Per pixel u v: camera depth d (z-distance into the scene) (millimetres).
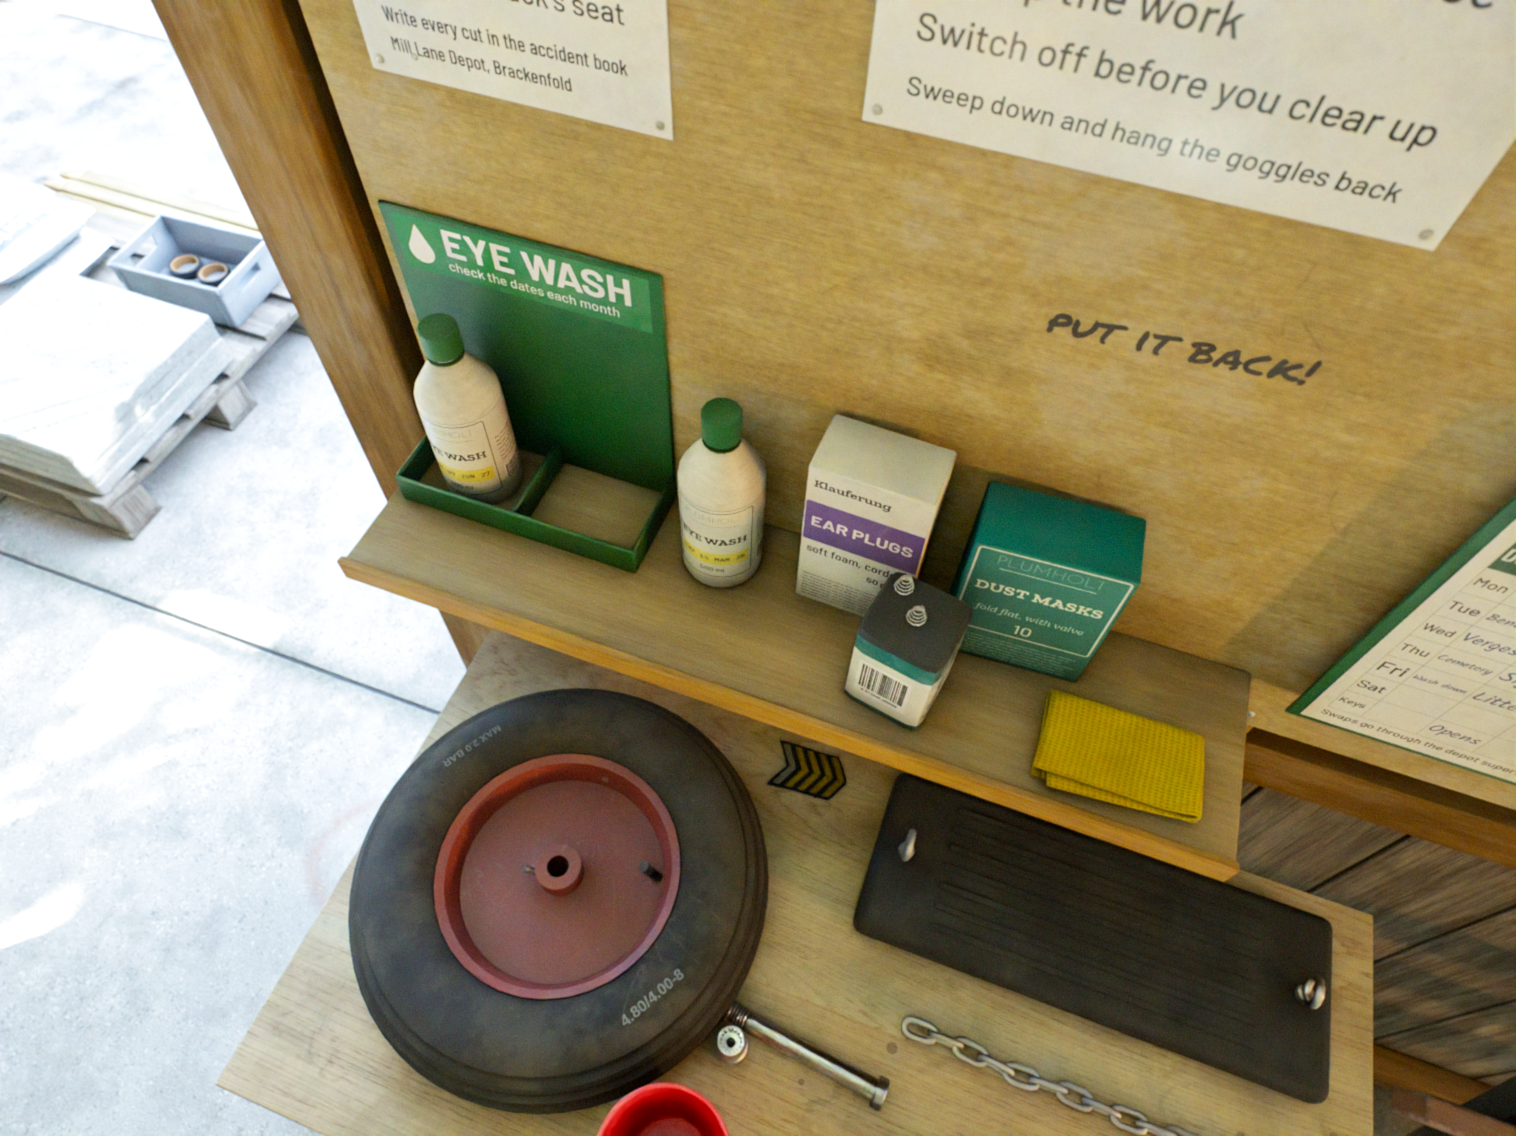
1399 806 894
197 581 2104
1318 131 458
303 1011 886
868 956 927
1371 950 944
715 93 553
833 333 665
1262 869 1167
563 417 843
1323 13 421
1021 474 708
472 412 772
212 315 2352
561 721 952
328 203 728
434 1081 807
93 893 1728
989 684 782
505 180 659
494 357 810
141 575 2109
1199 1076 877
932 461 690
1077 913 923
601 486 886
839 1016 897
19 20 3384
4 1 3462
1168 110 474
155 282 2312
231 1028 1612
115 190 2709
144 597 2078
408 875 866
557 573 830
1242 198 495
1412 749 759
